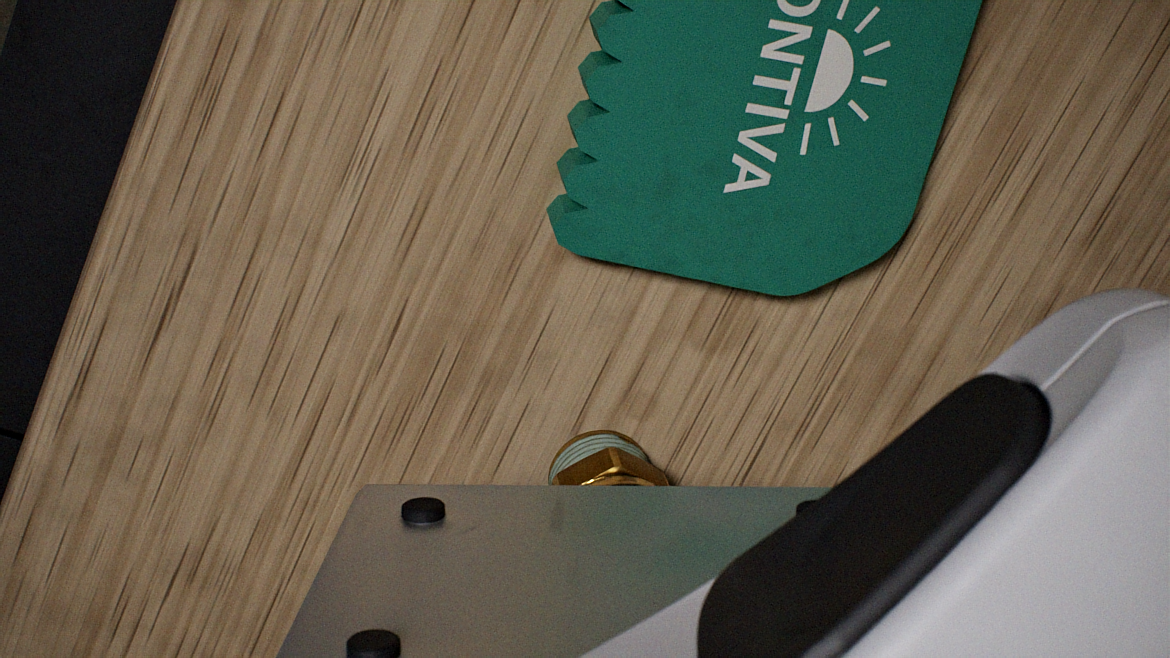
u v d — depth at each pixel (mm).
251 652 326
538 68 281
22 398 1270
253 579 318
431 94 280
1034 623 102
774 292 297
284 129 279
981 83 294
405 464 312
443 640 182
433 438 310
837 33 276
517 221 293
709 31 273
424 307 298
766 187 287
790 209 290
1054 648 102
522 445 314
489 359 304
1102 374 107
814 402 319
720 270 293
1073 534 102
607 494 228
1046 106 298
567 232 285
